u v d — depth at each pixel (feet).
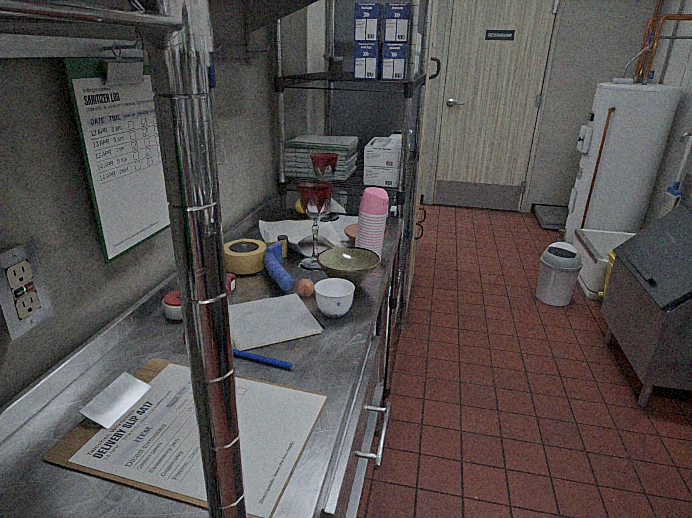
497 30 13.308
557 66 13.348
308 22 5.982
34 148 2.157
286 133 5.592
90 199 2.540
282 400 2.331
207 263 0.773
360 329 2.974
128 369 2.545
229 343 0.864
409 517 5.018
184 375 2.492
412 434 6.122
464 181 15.148
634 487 5.443
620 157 10.634
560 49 13.171
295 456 2.009
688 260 6.236
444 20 13.485
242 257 3.575
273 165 5.270
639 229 11.420
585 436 6.164
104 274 2.712
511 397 6.839
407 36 4.592
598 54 13.030
